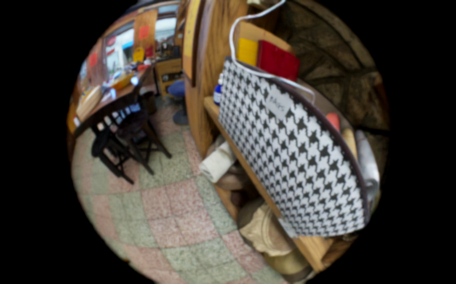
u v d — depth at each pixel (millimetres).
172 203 667
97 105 233
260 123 155
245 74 143
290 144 116
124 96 327
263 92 128
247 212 375
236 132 231
